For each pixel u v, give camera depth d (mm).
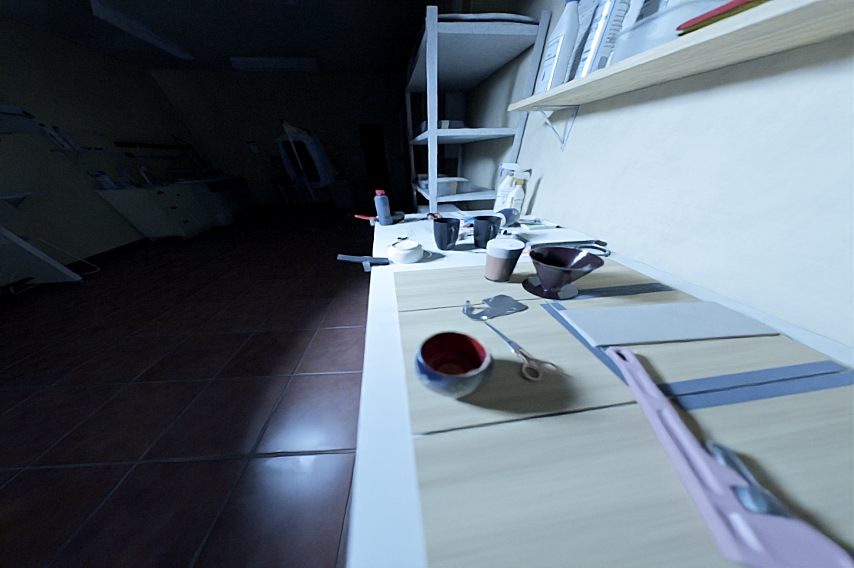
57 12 2265
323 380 1175
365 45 3105
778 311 429
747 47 359
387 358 349
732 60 411
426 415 260
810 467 210
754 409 257
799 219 392
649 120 583
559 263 493
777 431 237
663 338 347
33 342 1481
